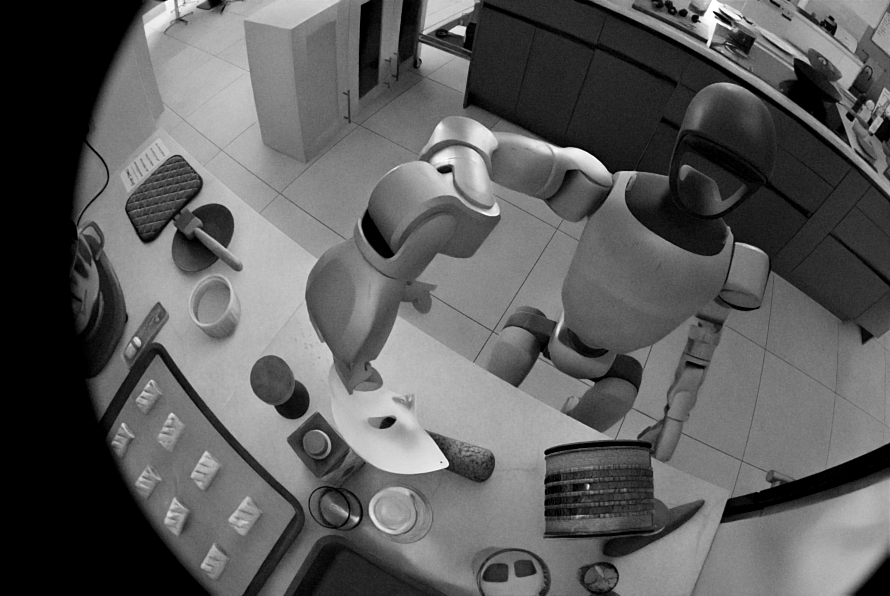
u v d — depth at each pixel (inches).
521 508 19.37
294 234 65.29
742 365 69.96
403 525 11.73
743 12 157.04
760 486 56.73
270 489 16.29
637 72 68.54
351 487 17.94
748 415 64.30
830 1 140.27
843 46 137.93
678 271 20.75
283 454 17.78
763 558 14.40
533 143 19.23
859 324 84.15
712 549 19.03
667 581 17.80
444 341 61.51
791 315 79.73
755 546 15.69
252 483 16.10
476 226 12.03
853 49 141.38
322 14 55.37
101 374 15.09
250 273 22.94
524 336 33.93
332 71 67.96
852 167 57.61
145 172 24.50
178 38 95.15
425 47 105.69
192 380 18.04
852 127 62.83
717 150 14.95
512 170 18.82
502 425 21.82
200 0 114.67
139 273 20.05
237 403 18.41
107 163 22.14
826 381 71.83
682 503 20.83
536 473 20.65
